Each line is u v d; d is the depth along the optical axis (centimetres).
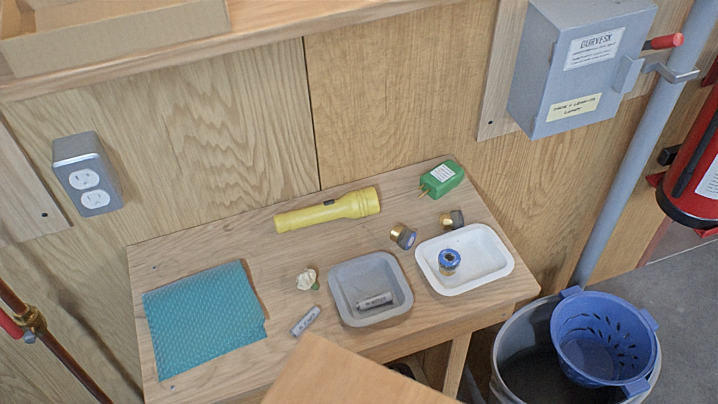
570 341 139.4
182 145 81.0
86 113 72.3
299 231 92.0
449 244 87.7
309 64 78.5
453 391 119.8
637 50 85.2
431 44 83.3
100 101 71.8
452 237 87.3
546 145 110.8
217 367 77.5
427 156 101.0
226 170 87.2
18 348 100.2
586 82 86.5
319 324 81.3
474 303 82.7
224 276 84.0
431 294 83.9
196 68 73.1
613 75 87.5
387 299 81.9
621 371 139.5
